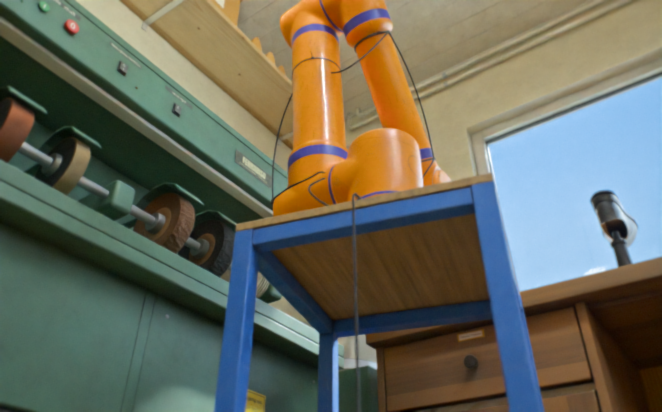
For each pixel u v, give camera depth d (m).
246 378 0.885
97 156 1.676
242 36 2.333
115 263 1.114
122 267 1.127
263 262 1.041
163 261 1.176
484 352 1.473
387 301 1.243
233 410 0.836
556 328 1.397
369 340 1.644
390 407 1.555
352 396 1.769
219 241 1.611
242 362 0.883
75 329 1.039
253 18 2.667
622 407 1.355
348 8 1.516
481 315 1.213
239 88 2.564
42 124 1.569
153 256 1.159
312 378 1.561
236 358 0.879
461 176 2.541
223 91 2.582
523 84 2.582
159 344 1.178
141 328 1.155
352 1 1.509
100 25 1.482
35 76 1.428
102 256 1.092
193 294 1.222
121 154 1.667
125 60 1.514
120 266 1.123
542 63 2.575
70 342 1.024
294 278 1.151
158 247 1.177
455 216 0.909
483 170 2.556
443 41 2.759
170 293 1.219
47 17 1.350
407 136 1.229
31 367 0.954
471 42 2.763
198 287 1.232
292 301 1.174
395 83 1.483
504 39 2.748
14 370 0.930
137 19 2.266
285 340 1.429
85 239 1.045
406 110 1.472
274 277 1.089
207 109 1.732
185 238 1.497
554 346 1.381
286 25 1.622
